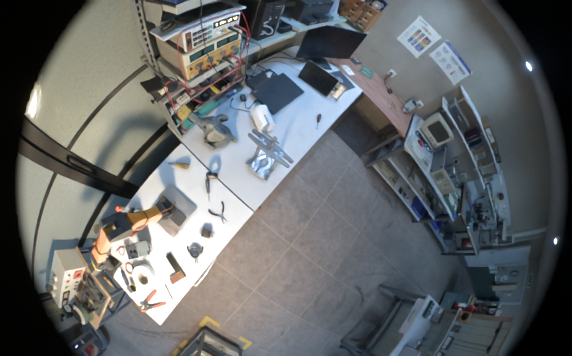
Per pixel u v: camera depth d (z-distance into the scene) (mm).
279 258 1668
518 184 933
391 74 1559
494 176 1272
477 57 668
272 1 450
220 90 937
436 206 1958
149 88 508
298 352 1456
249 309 1461
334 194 1989
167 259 772
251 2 450
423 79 1364
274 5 470
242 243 1598
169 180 877
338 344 1600
